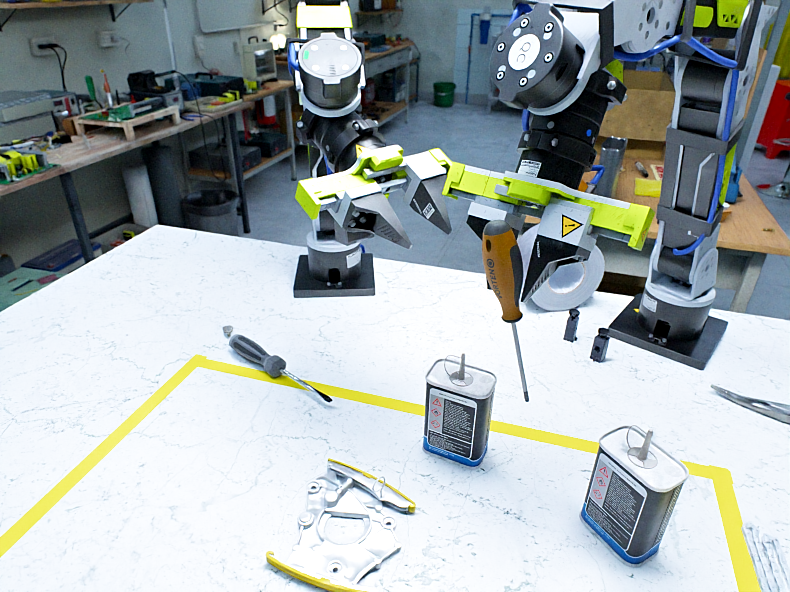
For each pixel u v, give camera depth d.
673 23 0.472
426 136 5.361
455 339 0.847
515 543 0.542
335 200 0.531
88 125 2.362
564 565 0.523
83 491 0.591
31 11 2.456
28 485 0.597
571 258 0.479
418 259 3.023
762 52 1.678
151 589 0.498
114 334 0.849
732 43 0.562
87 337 0.841
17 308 0.911
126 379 0.755
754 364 0.800
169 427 0.676
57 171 1.907
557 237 0.455
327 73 0.524
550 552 0.534
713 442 0.664
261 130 4.391
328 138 0.578
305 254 1.065
